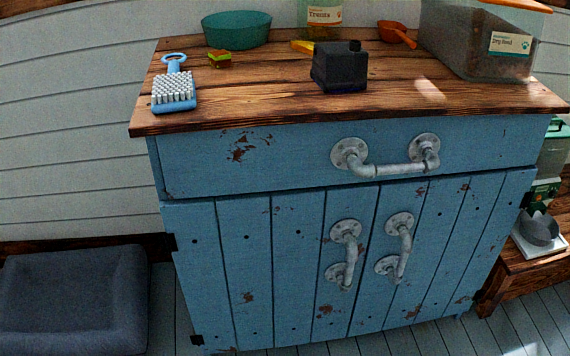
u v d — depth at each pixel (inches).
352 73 26.23
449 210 32.62
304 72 29.32
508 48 27.37
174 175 26.31
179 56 30.87
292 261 33.20
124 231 51.49
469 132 27.84
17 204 46.02
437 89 27.73
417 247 34.87
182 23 36.73
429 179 30.35
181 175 26.40
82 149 43.12
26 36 33.89
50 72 36.88
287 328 39.64
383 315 41.18
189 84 24.67
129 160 45.11
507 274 40.49
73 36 35.19
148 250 53.45
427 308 42.14
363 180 29.02
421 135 27.13
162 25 36.48
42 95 38.19
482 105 26.05
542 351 41.52
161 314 48.23
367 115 25.03
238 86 27.42
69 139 42.04
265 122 24.30
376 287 37.56
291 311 37.77
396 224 31.94
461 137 28.01
